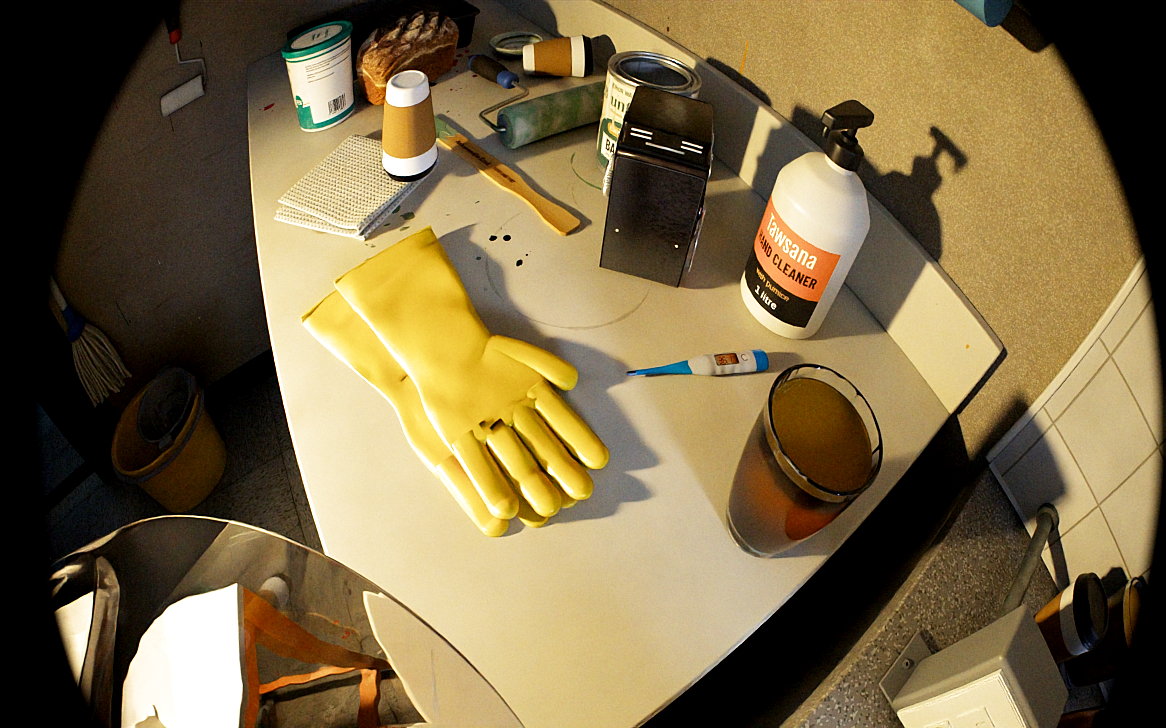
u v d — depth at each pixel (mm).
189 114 737
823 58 447
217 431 1230
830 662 399
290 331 422
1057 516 369
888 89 399
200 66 679
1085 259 276
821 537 386
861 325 515
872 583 561
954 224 402
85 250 695
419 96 436
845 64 428
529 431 385
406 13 766
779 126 528
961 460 492
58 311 699
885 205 470
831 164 371
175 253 935
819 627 626
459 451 369
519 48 751
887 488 416
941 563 384
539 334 450
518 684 311
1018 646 217
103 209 684
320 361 410
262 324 1294
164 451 975
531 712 303
